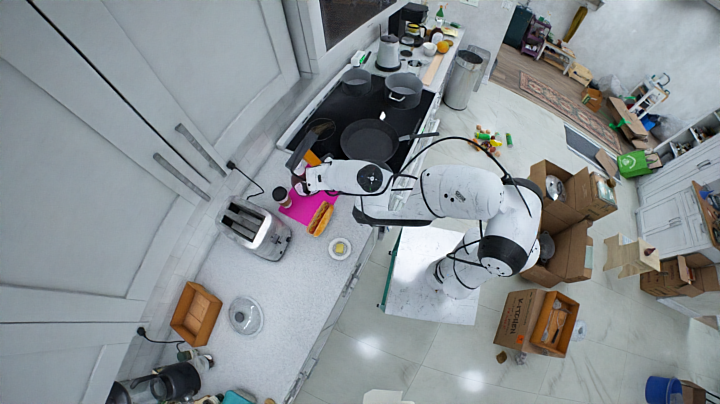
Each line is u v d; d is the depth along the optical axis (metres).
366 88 1.221
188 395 0.520
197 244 0.792
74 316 0.165
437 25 1.363
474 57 1.986
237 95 0.415
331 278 0.842
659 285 1.195
